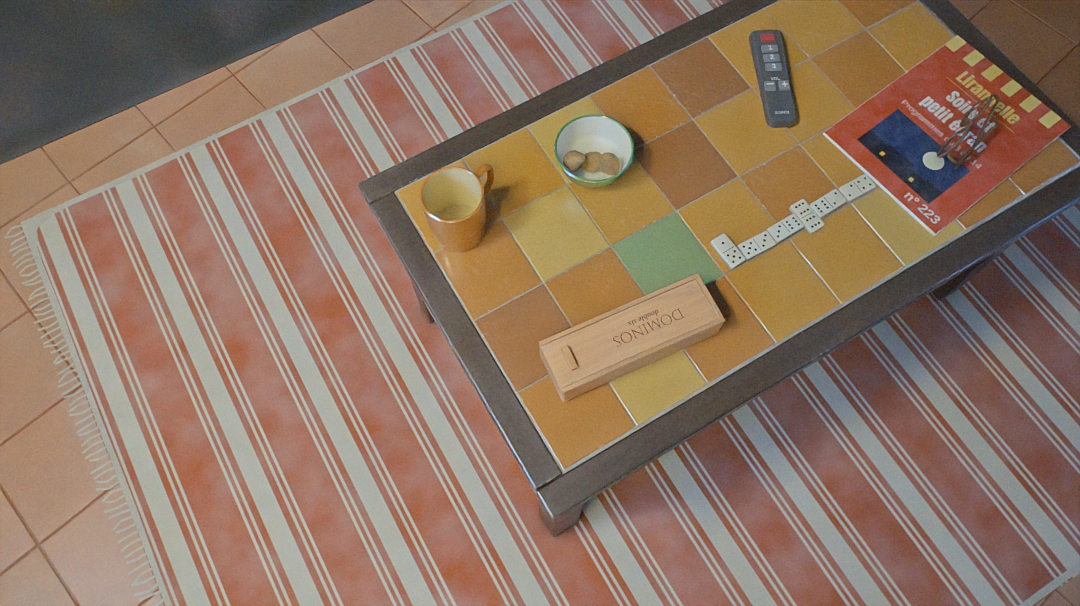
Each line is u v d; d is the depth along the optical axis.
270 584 1.330
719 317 0.998
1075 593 1.317
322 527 1.365
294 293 1.536
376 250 1.571
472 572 1.334
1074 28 1.773
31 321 1.522
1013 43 1.759
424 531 1.361
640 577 1.329
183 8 1.815
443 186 1.062
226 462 1.410
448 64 1.747
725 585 1.323
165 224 1.597
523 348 1.033
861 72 1.200
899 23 1.235
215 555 1.349
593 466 0.973
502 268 1.078
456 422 1.434
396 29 1.791
